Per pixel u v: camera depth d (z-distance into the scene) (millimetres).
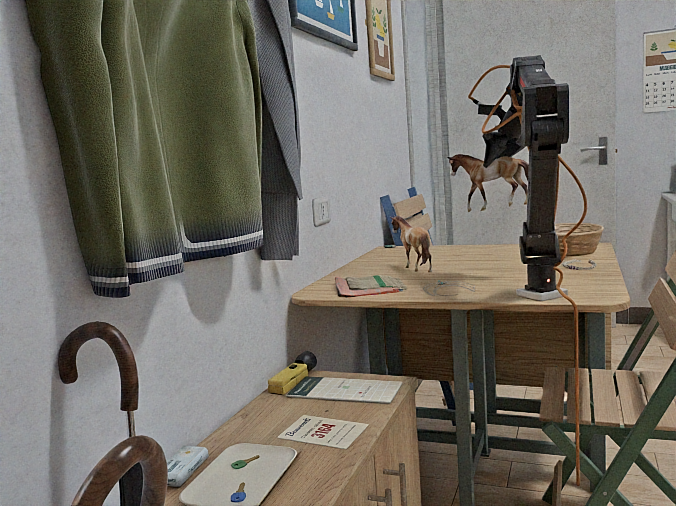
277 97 1288
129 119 874
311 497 942
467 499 1669
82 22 799
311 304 1501
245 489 975
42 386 840
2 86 787
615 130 3338
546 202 1283
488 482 1959
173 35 1092
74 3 793
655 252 3375
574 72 3242
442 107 3548
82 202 875
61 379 857
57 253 867
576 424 1295
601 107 3230
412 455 1383
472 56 3399
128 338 1002
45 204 848
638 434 1287
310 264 1690
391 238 2433
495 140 1446
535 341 2109
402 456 1305
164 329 1090
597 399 1470
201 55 1114
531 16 3263
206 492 975
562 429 1389
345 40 1915
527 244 1334
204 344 1206
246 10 1201
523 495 1872
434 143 3603
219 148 1134
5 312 787
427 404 2596
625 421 1345
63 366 854
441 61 3504
